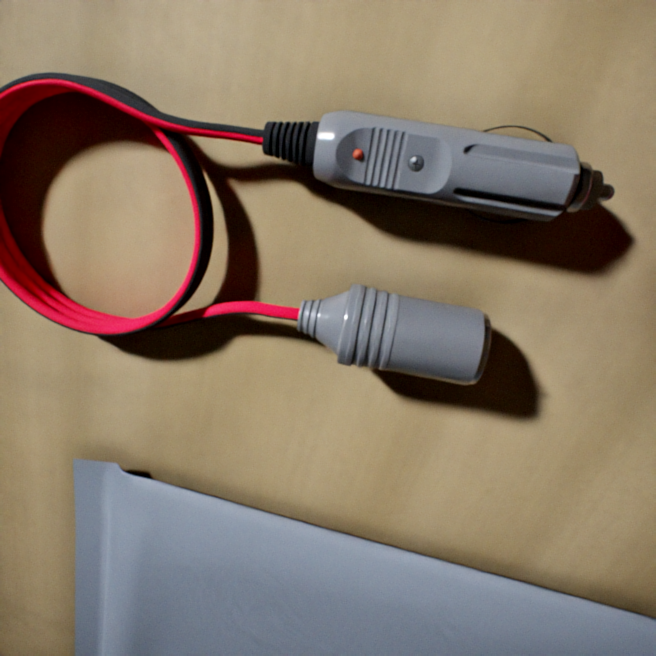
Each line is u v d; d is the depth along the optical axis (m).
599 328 0.143
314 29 0.119
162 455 0.186
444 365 0.127
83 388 0.177
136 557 0.191
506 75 0.118
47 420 0.186
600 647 0.181
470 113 0.123
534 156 0.109
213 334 0.160
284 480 0.183
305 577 0.183
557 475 0.167
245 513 0.181
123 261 0.153
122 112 0.134
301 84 0.125
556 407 0.156
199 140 0.134
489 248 0.137
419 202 0.134
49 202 0.148
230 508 0.181
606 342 0.144
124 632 0.212
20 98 0.127
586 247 0.134
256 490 0.187
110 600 0.211
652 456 0.159
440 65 0.119
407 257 0.141
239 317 0.156
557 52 0.115
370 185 0.117
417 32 0.117
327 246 0.143
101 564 0.206
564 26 0.113
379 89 0.123
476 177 0.110
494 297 0.143
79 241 0.152
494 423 0.161
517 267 0.138
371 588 0.182
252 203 0.140
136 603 0.202
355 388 0.162
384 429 0.168
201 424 0.177
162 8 0.121
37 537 0.217
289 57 0.123
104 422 0.183
